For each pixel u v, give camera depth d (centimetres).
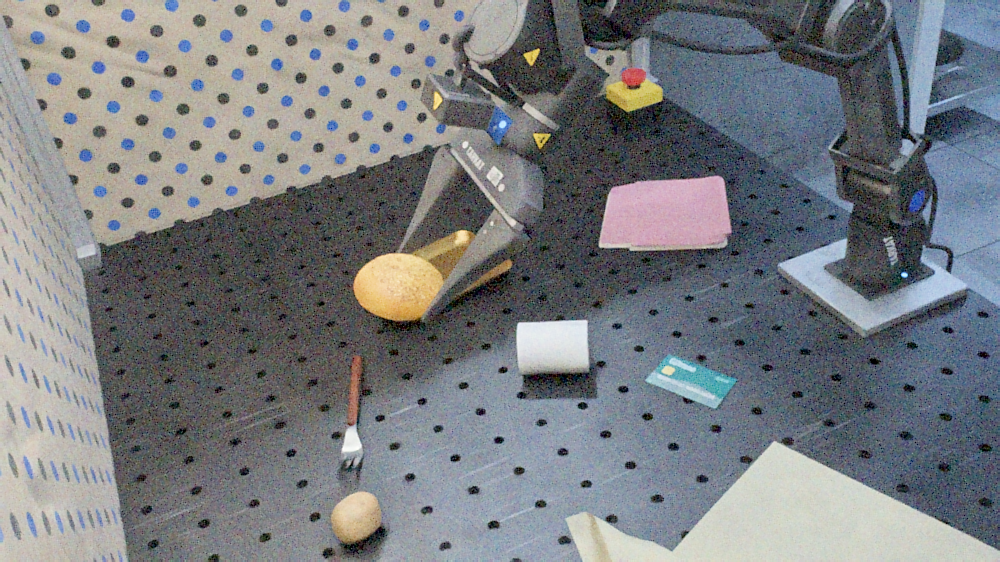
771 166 142.9
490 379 111.0
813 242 126.0
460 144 78.4
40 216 118.5
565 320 118.4
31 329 87.9
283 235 143.6
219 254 140.2
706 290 120.2
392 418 107.5
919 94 239.2
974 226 261.0
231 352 120.8
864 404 101.7
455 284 74.5
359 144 154.7
